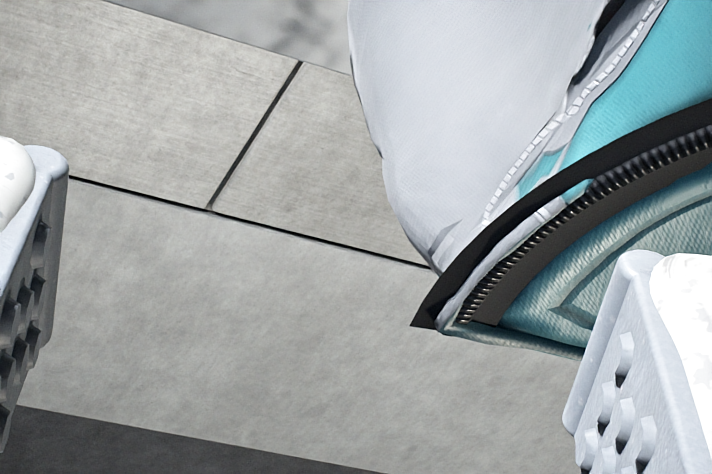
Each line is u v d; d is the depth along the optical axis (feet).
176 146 5.488
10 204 0.300
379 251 6.061
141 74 5.203
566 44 1.434
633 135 1.375
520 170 1.490
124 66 5.166
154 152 5.499
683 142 1.380
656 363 0.301
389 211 5.882
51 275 0.331
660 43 1.349
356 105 5.423
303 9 2.238
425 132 1.594
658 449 0.291
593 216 1.455
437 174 1.554
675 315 0.311
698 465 0.274
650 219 1.472
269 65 5.232
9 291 0.285
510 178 1.500
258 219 5.838
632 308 0.322
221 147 5.516
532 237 1.459
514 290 1.532
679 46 1.344
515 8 1.557
